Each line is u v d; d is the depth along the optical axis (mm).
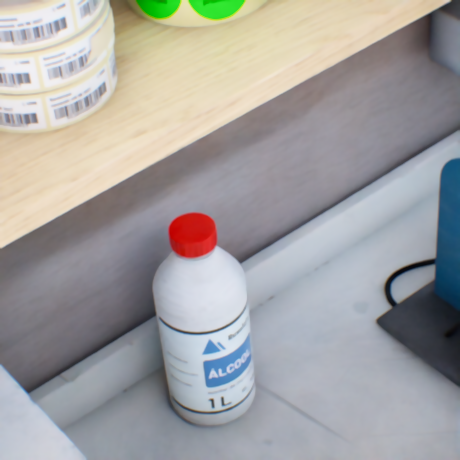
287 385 1303
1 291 1152
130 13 884
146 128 787
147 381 1320
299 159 1335
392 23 872
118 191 1184
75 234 1176
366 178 1432
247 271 1344
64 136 787
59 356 1250
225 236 1321
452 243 1289
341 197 1419
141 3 870
